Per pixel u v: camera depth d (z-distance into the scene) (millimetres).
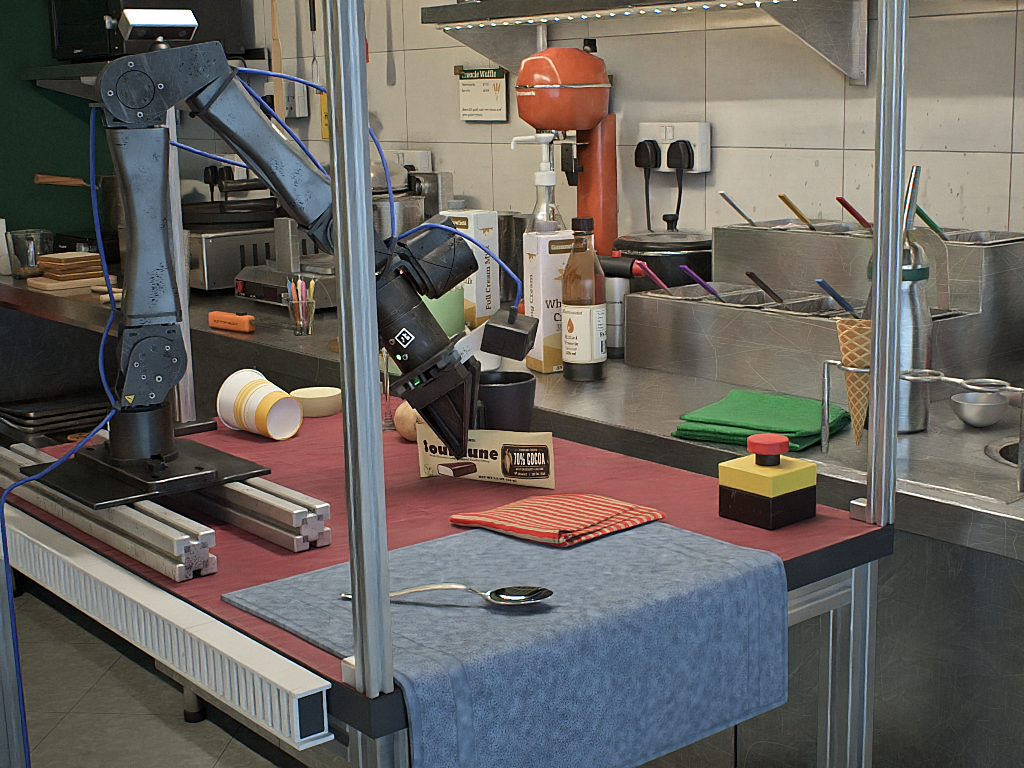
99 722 3070
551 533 1309
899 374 1472
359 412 960
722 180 2499
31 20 3769
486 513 1390
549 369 2080
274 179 1431
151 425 1430
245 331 2506
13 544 1448
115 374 4019
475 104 2972
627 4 2225
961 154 2126
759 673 1253
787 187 2390
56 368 3907
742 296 2082
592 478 1560
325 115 3416
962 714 1441
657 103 2592
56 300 3068
